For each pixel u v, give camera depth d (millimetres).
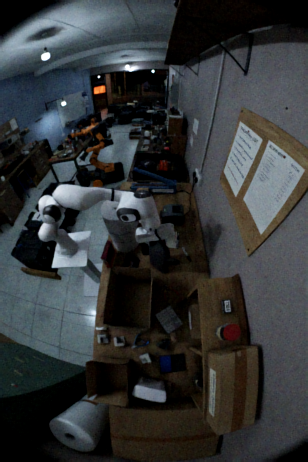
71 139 2017
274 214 413
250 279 555
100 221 2364
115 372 639
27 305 1458
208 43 447
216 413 248
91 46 1445
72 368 983
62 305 1564
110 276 799
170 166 1924
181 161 2073
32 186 2883
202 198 1274
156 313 884
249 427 196
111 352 717
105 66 4350
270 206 432
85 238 1218
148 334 804
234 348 428
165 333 813
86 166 3362
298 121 242
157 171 1670
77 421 299
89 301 1645
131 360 700
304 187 278
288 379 206
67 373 817
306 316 245
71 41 858
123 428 334
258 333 434
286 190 349
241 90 466
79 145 2343
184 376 650
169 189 1468
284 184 354
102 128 2201
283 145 326
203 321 559
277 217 400
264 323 416
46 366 787
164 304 920
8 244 1965
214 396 309
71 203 580
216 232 964
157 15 545
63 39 662
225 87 602
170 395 570
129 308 888
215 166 944
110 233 946
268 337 373
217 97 728
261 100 366
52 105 3159
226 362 351
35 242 1526
